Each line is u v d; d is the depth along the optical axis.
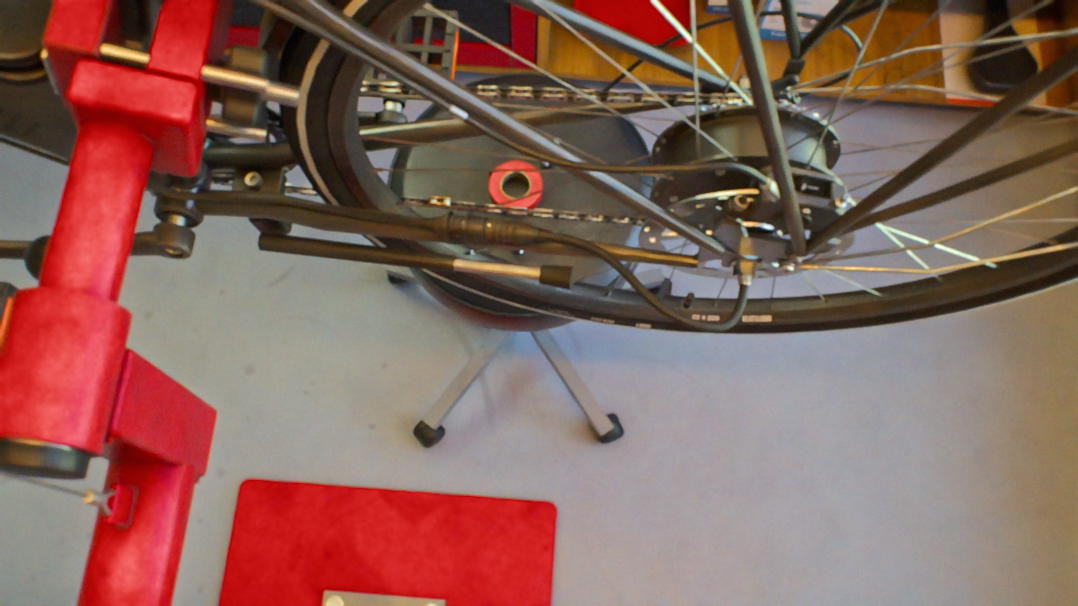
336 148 0.690
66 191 0.479
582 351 1.761
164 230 0.757
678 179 0.679
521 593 1.601
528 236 0.694
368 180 0.748
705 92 0.727
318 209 0.740
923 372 1.752
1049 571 1.633
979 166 1.900
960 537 1.651
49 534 1.639
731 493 1.673
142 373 0.505
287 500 1.651
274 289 1.797
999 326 1.785
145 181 0.503
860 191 1.879
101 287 0.468
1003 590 1.621
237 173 0.794
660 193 0.702
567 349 1.762
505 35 1.773
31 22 0.497
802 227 0.603
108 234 0.475
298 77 0.595
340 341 1.763
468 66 1.865
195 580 1.615
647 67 1.868
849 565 1.633
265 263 1.815
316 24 0.504
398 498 1.653
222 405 1.719
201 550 1.632
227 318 1.776
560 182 1.212
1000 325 1.785
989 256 1.833
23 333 0.442
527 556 1.622
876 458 1.697
